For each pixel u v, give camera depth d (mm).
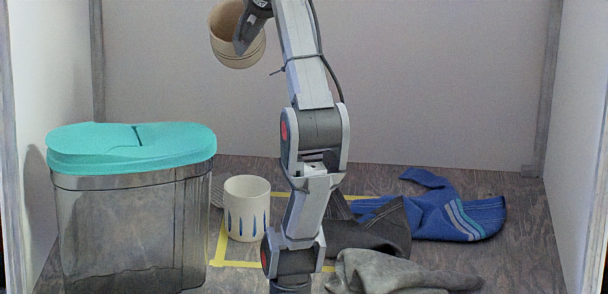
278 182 2395
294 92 1746
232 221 2193
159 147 1954
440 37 2351
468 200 2344
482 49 2352
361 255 2089
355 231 2202
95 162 1922
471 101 2395
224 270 2127
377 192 2366
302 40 1781
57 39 2145
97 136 1957
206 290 2074
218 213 2291
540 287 2094
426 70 2379
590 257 1812
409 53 2369
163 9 2383
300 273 1933
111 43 2420
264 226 2203
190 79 2434
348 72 2396
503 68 2363
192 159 1962
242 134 2469
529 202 2340
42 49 2049
